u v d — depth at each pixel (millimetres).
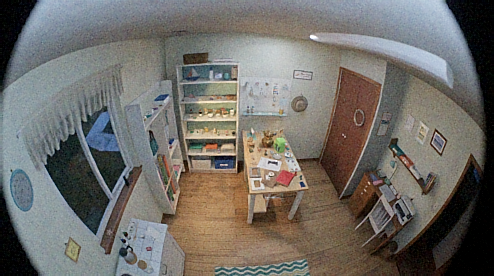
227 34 2270
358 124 2187
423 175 1152
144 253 1031
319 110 3008
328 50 2411
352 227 2063
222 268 1675
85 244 561
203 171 3237
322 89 2793
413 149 1428
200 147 3015
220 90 2719
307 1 367
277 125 3122
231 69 2552
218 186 2967
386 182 1877
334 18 487
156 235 1224
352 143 2413
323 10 421
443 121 773
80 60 633
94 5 164
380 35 431
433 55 184
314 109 2994
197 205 2574
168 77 2548
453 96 370
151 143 1969
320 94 2843
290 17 702
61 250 284
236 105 2832
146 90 1858
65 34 201
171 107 2446
